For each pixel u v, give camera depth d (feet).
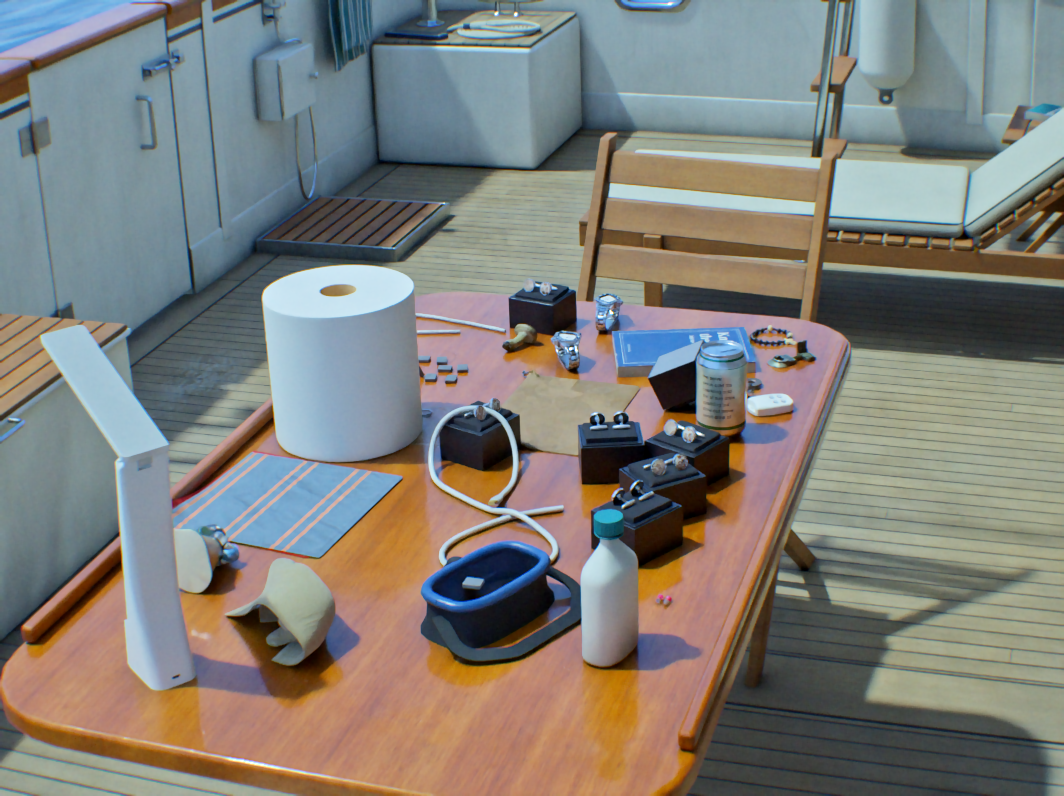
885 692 9.835
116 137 14.942
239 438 7.489
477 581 5.997
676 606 6.148
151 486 5.500
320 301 7.273
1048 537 11.457
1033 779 8.972
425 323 8.850
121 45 14.851
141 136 15.355
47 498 11.107
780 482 7.023
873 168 15.538
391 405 7.340
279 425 7.466
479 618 5.933
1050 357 14.364
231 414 13.920
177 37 15.780
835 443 12.979
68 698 5.712
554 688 5.689
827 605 10.789
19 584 10.859
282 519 6.874
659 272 10.412
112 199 14.986
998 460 12.586
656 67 21.216
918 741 9.372
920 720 9.551
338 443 7.319
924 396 13.718
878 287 16.081
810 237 10.070
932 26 19.928
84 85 14.347
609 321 8.752
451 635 5.900
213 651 5.974
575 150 20.864
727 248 14.617
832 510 11.977
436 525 6.797
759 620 9.974
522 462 7.295
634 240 14.842
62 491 11.279
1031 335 14.838
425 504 6.969
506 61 19.642
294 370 7.242
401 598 6.277
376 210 18.405
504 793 5.161
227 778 5.398
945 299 15.729
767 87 20.869
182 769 5.447
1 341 11.628
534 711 5.568
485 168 20.277
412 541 6.681
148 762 5.484
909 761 9.203
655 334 8.443
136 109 15.220
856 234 14.315
